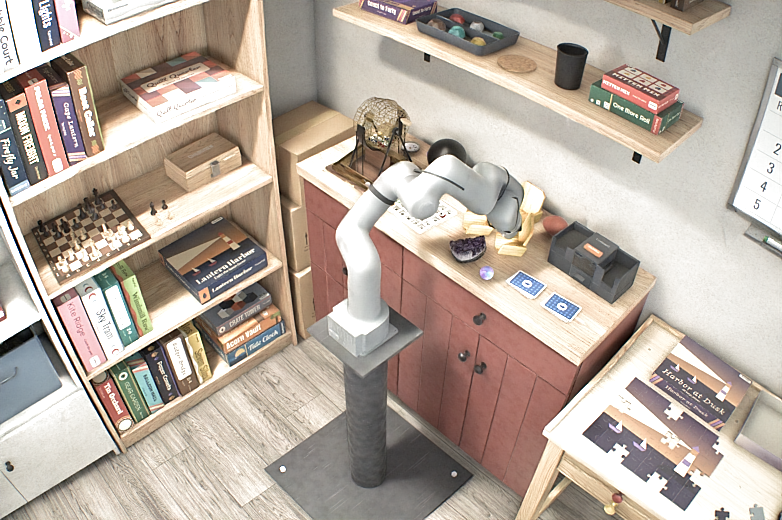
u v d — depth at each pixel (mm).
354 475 2134
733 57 1261
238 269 2231
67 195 1929
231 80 1810
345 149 2149
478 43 1585
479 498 2145
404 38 1671
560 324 1573
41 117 1424
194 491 2123
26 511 1961
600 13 1478
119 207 1961
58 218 1916
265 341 2536
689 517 1287
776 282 1421
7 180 1429
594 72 1543
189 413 2383
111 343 1956
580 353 1502
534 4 1613
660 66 1424
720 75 1309
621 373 1627
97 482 2105
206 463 2217
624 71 1376
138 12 1487
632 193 1669
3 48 1243
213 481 2161
